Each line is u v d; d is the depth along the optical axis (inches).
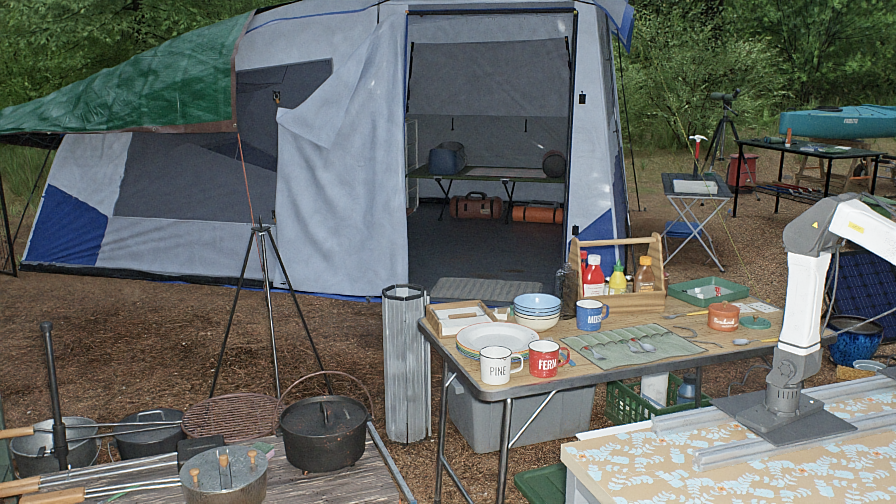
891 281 165.55
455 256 228.30
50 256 214.88
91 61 406.16
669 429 59.34
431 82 283.56
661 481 53.14
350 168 190.15
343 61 188.16
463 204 275.19
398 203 184.54
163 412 110.57
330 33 187.96
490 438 116.96
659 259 99.34
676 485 52.65
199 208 202.96
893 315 162.17
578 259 96.87
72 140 209.11
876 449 57.15
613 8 168.18
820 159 330.30
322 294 193.13
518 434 82.15
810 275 54.90
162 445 104.45
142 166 206.28
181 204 204.78
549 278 206.18
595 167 175.73
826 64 579.77
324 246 192.77
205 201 202.45
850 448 57.32
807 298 55.47
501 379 78.15
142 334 167.88
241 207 199.69
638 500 50.94
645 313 99.10
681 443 58.19
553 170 265.09
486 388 77.70
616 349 87.14
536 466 114.17
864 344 142.88
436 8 180.95
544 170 265.52
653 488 52.31
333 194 190.98
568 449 57.43
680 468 54.76
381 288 189.13
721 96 299.71
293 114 188.73
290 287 110.32
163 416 108.00
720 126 299.01
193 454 80.59
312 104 186.65
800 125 300.75
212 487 70.90
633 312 98.65
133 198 206.78
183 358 154.69
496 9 177.00
